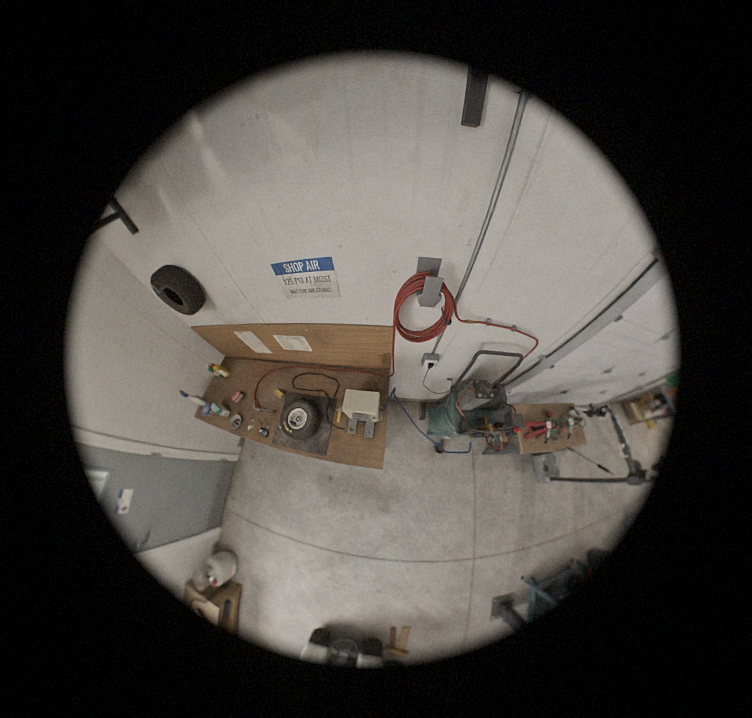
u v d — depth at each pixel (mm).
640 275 241
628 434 1133
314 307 781
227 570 719
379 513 1282
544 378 1015
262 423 1036
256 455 1605
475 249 432
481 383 826
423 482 1424
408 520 1225
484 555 919
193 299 618
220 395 1167
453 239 434
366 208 391
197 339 1123
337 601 766
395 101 158
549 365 795
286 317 863
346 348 1041
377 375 1220
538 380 1059
